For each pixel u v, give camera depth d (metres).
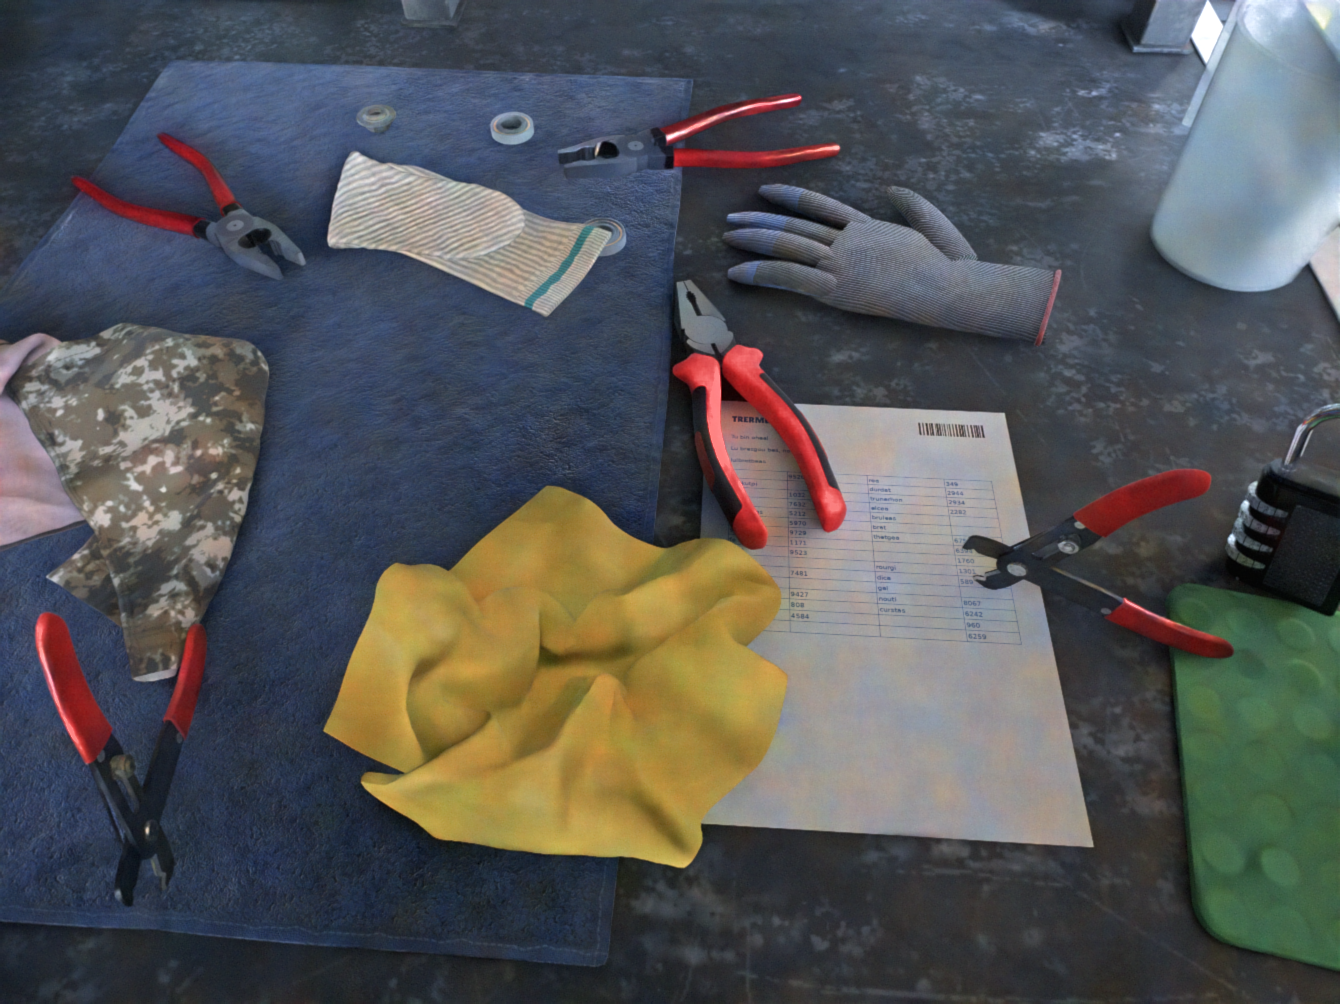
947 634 0.429
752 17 0.776
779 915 0.357
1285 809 0.377
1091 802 0.383
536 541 0.451
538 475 0.480
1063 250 0.595
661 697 0.387
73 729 0.307
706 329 0.532
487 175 0.636
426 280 0.571
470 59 0.736
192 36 0.757
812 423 0.506
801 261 0.568
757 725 0.370
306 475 0.480
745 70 0.726
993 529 0.464
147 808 0.348
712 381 0.501
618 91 0.700
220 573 0.435
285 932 0.349
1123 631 0.430
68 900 0.356
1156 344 0.544
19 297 0.562
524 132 0.654
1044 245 0.598
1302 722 0.399
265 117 0.679
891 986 0.342
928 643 0.426
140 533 0.452
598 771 0.366
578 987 0.342
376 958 0.348
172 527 0.451
